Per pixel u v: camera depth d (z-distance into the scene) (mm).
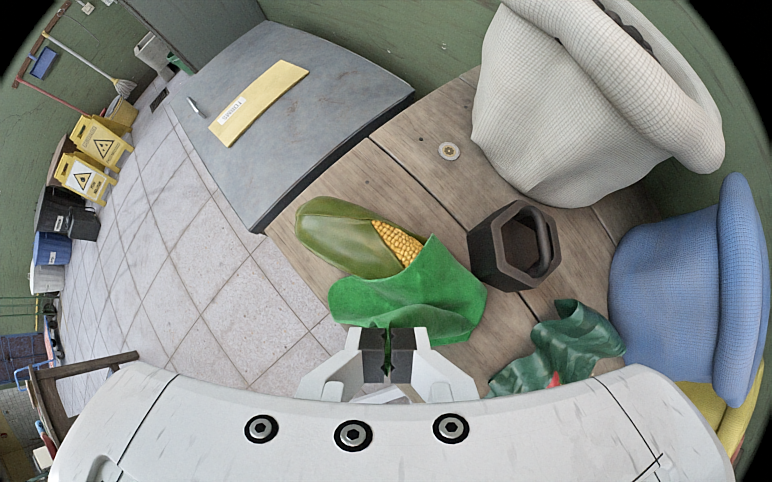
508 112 150
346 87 436
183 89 508
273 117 453
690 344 78
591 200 182
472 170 243
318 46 451
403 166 254
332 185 259
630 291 170
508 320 234
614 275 205
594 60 52
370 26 422
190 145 1008
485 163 241
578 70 76
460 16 250
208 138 474
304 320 898
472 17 236
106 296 1085
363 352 86
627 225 214
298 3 450
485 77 149
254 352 920
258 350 918
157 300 999
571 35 52
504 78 126
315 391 66
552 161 145
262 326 918
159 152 1048
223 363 937
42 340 1249
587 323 179
